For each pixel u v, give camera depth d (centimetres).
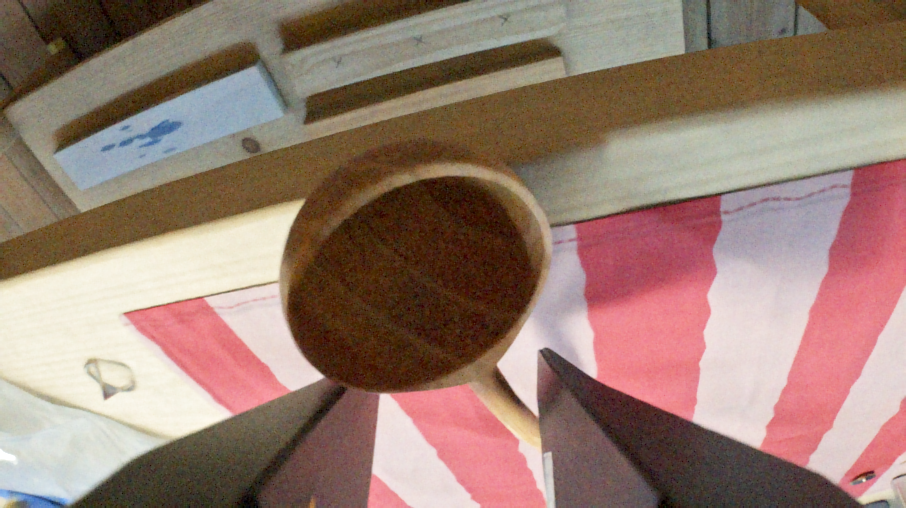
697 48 74.9
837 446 20.3
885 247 11.5
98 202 72.5
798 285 12.5
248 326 14.1
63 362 16.5
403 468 20.7
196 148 65.8
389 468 20.8
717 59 10.6
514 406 11.6
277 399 8.3
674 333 14.0
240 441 6.6
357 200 7.3
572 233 11.4
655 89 10.4
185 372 16.1
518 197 9.2
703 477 5.5
